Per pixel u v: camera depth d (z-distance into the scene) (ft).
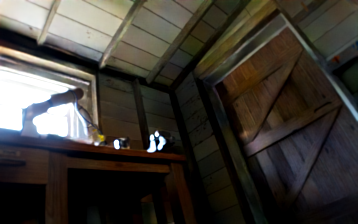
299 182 6.087
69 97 4.749
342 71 5.385
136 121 7.806
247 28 7.439
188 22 7.799
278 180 6.591
